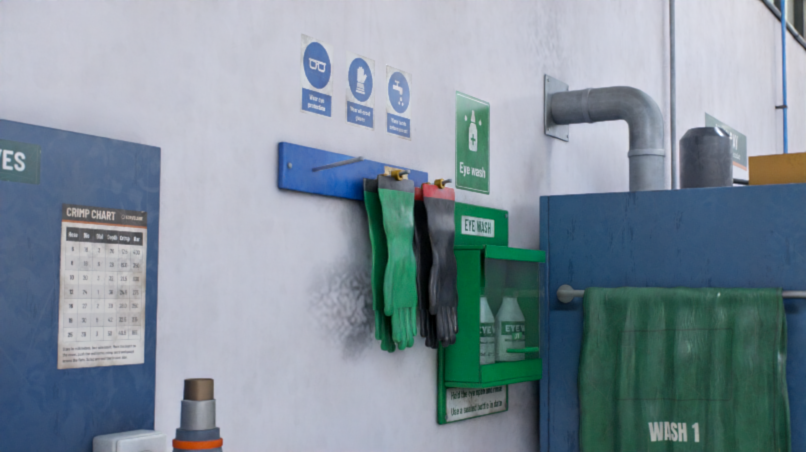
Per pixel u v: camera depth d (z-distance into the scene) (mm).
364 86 1984
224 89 1637
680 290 2276
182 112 1554
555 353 2484
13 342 1249
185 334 1546
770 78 5180
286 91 1775
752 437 2182
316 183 1819
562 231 2494
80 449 1332
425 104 2186
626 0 3320
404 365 2083
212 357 1596
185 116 1559
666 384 2275
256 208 1697
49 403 1292
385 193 1911
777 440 2154
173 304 1526
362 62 1980
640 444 2288
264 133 1720
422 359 2145
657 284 2366
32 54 1322
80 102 1387
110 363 1379
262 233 1708
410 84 2133
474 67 2386
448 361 2190
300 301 1792
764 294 2182
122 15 1456
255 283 1689
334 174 1867
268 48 1736
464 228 2290
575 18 2936
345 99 1929
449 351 2190
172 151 1534
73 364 1326
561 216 2497
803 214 2212
